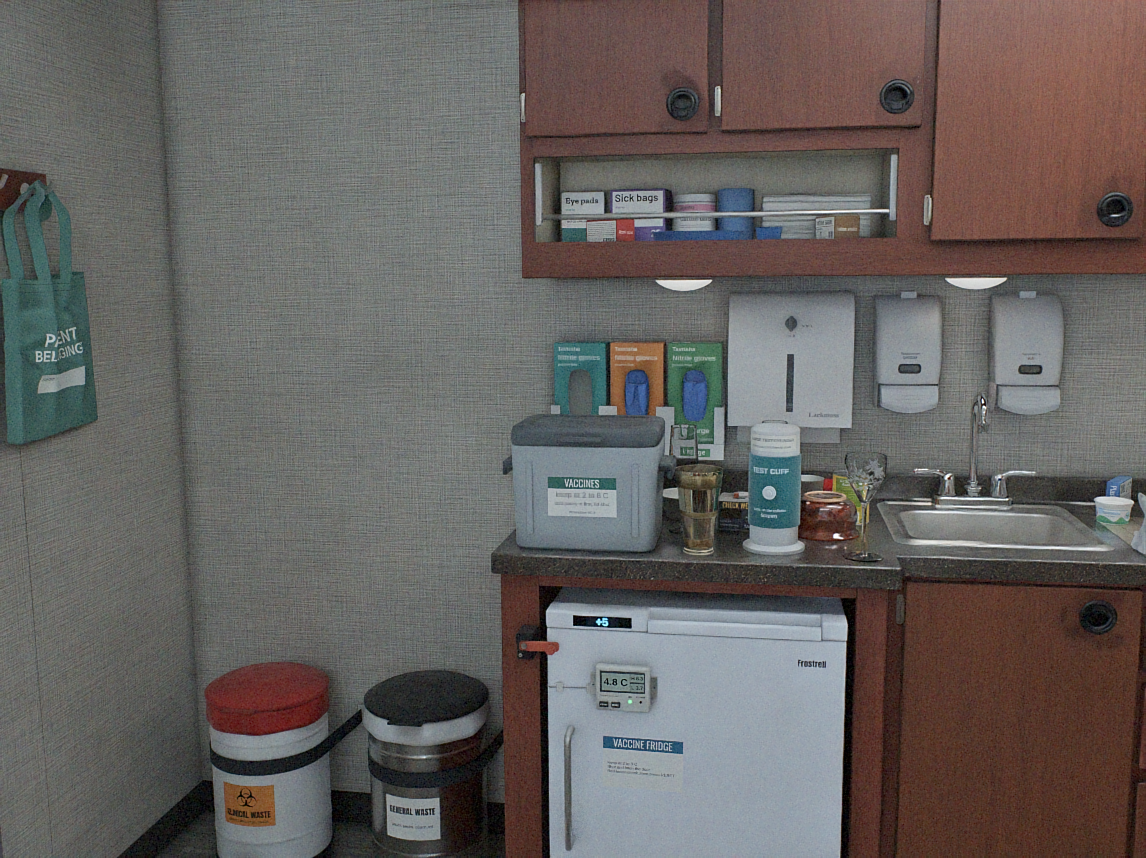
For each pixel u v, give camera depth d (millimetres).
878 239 2158
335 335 2707
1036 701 2021
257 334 2741
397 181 2626
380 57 2591
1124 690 1991
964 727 2050
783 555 2021
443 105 2582
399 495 2737
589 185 2541
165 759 2759
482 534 2715
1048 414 2450
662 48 2157
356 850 2743
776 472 2007
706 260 2220
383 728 2472
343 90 2617
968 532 2361
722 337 2548
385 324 2681
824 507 2127
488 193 2593
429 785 2467
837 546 2084
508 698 2122
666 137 2199
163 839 2753
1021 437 2466
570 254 2265
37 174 2209
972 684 2036
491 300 2628
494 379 2654
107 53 2468
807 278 2497
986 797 2061
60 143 2308
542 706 2133
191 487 2831
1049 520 2321
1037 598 1994
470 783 2523
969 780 2062
